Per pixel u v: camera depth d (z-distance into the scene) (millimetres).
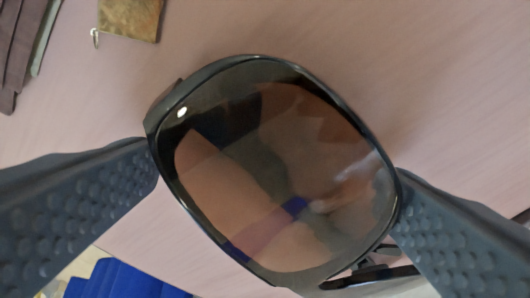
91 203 53
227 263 161
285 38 80
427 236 59
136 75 88
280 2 74
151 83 90
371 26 77
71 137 104
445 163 110
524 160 108
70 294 1375
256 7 75
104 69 86
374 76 87
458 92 89
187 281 179
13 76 79
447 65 83
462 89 88
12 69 77
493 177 115
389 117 97
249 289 183
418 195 66
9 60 75
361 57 83
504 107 91
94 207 53
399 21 75
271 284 94
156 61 85
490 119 95
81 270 1847
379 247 144
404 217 71
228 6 75
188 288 186
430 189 66
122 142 74
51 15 71
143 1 71
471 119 96
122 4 71
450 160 109
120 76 88
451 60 82
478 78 85
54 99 93
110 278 906
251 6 75
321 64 85
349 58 84
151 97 93
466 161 109
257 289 182
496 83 86
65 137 104
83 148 108
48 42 79
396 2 72
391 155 107
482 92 88
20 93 85
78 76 87
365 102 93
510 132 98
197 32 79
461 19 73
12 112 96
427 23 75
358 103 94
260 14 76
